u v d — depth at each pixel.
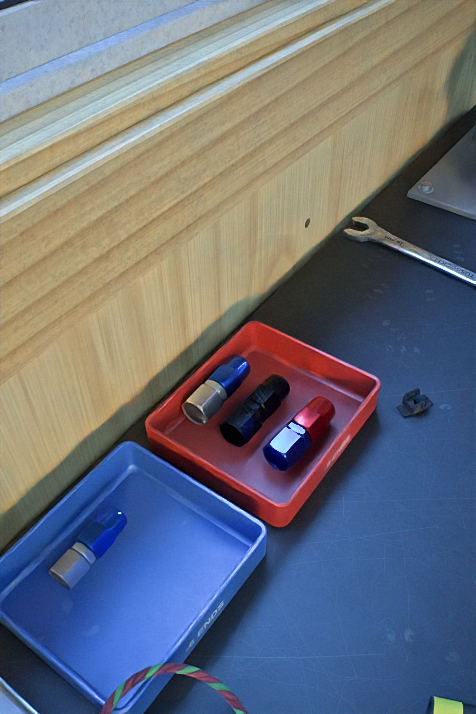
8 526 0.430
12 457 0.404
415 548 0.411
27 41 0.339
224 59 0.408
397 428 0.481
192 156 0.396
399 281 0.604
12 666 0.361
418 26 0.596
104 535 0.397
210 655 0.365
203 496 0.416
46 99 0.359
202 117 0.388
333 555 0.409
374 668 0.359
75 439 0.453
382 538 0.417
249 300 0.587
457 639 0.369
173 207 0.403
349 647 0.367
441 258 0.618
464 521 0.425
